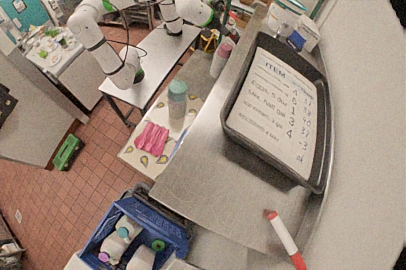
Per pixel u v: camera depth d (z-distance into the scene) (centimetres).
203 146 23.1
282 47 25.8
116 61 62.9
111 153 168.5
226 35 52.9
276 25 31.0
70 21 36.4
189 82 86.5
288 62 27.3
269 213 18.9
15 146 100.0
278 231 15.7
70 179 160.4
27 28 216.0
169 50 109.5
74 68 122.4
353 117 13.0
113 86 100.6
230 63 28.5
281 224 15.9
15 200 150.4
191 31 118.0
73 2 208.5
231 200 20.2
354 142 11.9
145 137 76.9
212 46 217.2
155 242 62.7
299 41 26.9
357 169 9.7
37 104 109.0
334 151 17.2
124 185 156.4
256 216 19.0
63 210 147.9
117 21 231.6
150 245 64.8
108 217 49.6
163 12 80.8
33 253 123.1
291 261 13.2
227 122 22.9
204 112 25.0
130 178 158.6
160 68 103.3
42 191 155.8
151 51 110.2
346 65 15.0
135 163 73.0
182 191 21.2
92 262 42.9
